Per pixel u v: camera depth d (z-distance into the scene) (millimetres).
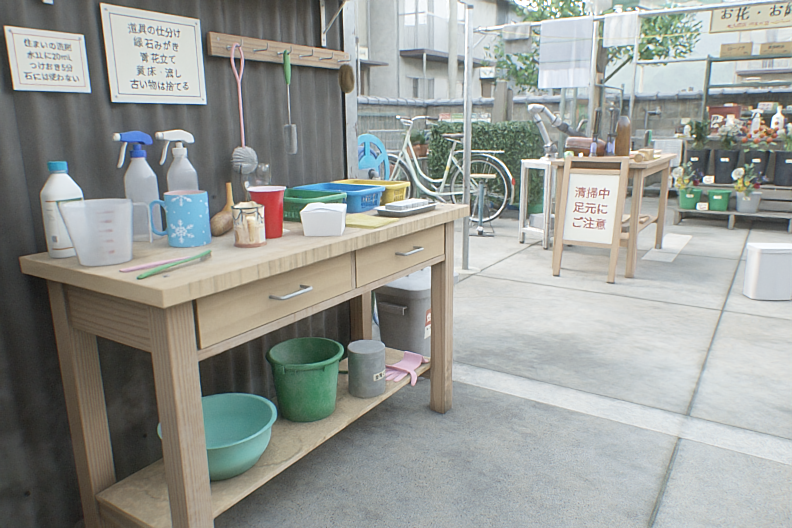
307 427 1677
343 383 1957
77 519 1485
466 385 2345
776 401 2187
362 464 1810
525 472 1761
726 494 1649
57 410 1405
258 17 1765
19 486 1344
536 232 4850
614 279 3778
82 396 1330
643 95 8056
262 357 1953
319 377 1668
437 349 2074
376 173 2458
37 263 1234
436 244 1914
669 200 7630
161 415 1150
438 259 1942
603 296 3509
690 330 2931
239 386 1897
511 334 2900
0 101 1216
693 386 2317
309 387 1666
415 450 1885
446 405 2122
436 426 2032
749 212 5507
